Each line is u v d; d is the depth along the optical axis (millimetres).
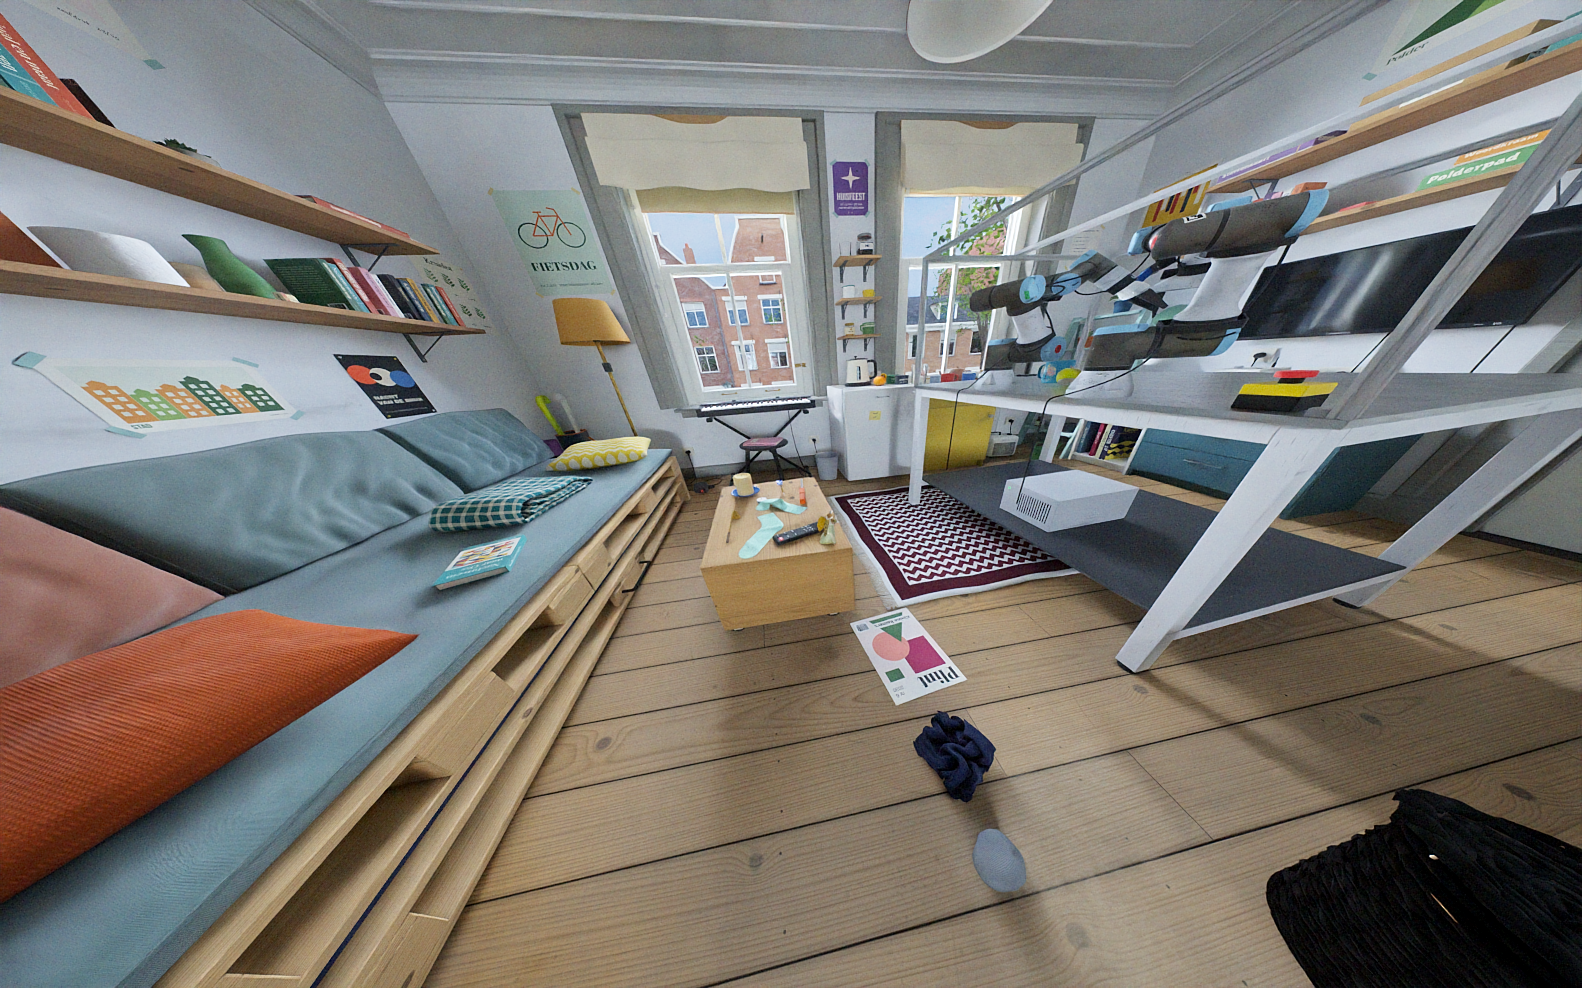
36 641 500
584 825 597
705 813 602
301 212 931
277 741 404
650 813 607
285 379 951
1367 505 1413
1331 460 1259
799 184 1644
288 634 455
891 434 2020
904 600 1084
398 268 1327
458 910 478
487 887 531
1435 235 1146
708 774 660
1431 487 1268
